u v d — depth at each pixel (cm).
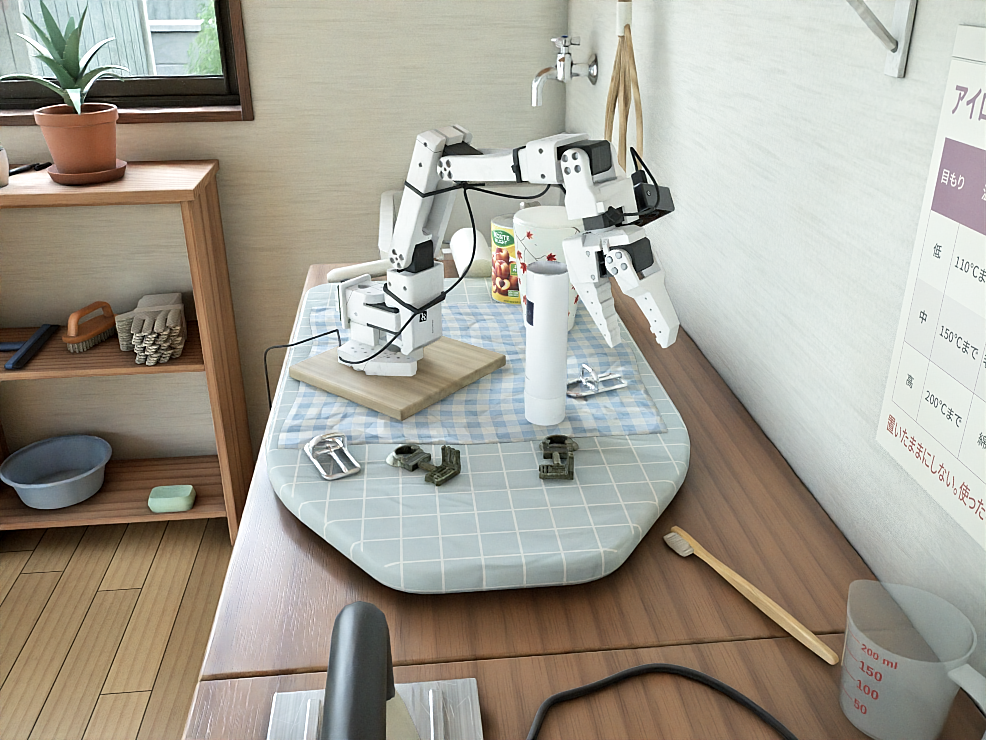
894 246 65.6
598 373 96.4
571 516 72.1
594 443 82.8
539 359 82.8
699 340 111.0
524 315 106.9
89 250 196.4
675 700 58.5
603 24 154.8
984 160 54.5
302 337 106.2
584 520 71.5
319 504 73.9
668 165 120.6
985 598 57.0
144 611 180.4
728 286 100.0
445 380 92.0
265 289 203.9
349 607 45.8
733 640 63.9
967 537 58.5
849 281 72.6
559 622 65.4
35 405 209.9
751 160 91.8
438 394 90.0
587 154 71.8
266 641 63.8
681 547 72.3
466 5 183.6
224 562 194.7
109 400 211.2
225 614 66.4
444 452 77.9
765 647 62.9
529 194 192.7
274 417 88.2
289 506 76.0
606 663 61.6
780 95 84.1
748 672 60.8
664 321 73.1
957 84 56.9
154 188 167.0
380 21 183.2
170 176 176.0
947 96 58.0
